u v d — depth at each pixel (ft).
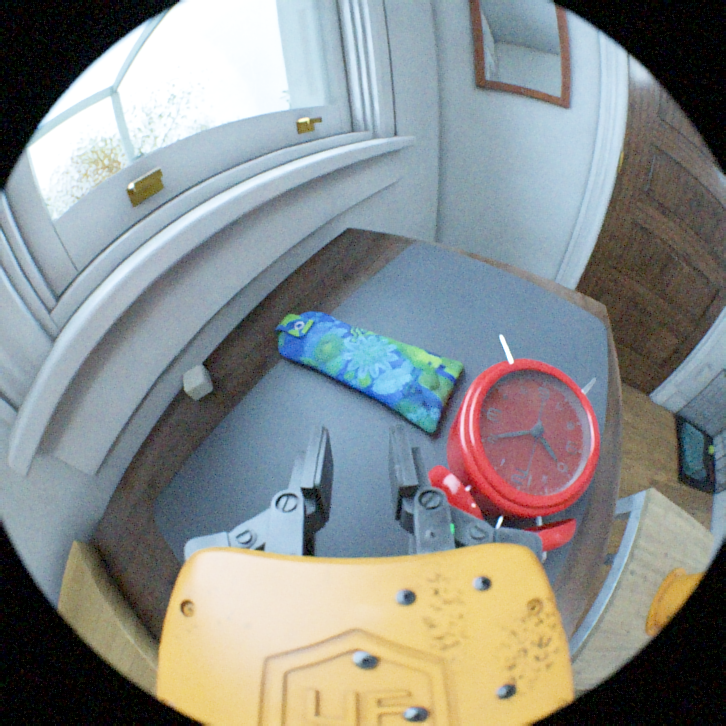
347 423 0.672
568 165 1.735
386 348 0.720
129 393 0.618
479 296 0.936
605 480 0.465
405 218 2.357
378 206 1.810
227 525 0.504
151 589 0.335
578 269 2.593
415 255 1.138
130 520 0.474
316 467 0.311
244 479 0.586
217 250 0.793
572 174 1.787
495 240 3.134
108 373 0.526
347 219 1.537
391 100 1.195
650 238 1.545
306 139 1.055
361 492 0.558
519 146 1.932
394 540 0.480
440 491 0.272
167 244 0.516
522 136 1.805
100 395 0.504
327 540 0.489
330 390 0.738
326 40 0.644
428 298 0.944
